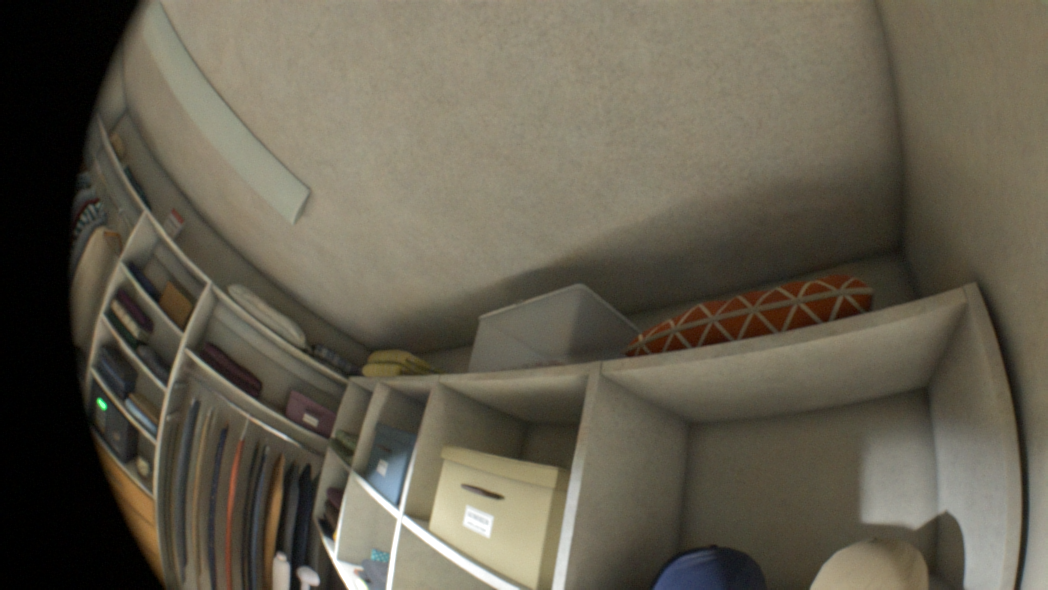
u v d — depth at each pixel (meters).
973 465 0.223
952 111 0.229
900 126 0.407
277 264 1.122
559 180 0.617
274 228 0.871
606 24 0.384
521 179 0.623
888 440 0.453
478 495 0.505
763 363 0.408
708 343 0.466
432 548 0.562
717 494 0.573
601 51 0.417
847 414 0.526
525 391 0.648
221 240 1.029
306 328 1.495
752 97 0.442
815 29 0.340
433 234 0.789
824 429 0.536
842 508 0.433
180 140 0.453
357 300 1.228
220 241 1.022
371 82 0.451
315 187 0.679
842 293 0.368
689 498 0.596
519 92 0.478
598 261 0.797
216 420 0.788
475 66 0.441
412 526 0.508
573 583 0.327
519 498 0.461
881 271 0.629
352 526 0.699
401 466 0.674
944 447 0.339
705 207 0.627
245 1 0.218
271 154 0.571
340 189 0.681
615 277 0.839
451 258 0.864
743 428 0.627
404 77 0.450
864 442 0.478
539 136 0.543
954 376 0.312
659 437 0.585
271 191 0.605
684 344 0.486
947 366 0.339
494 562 0.404
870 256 0.657
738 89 0.437
